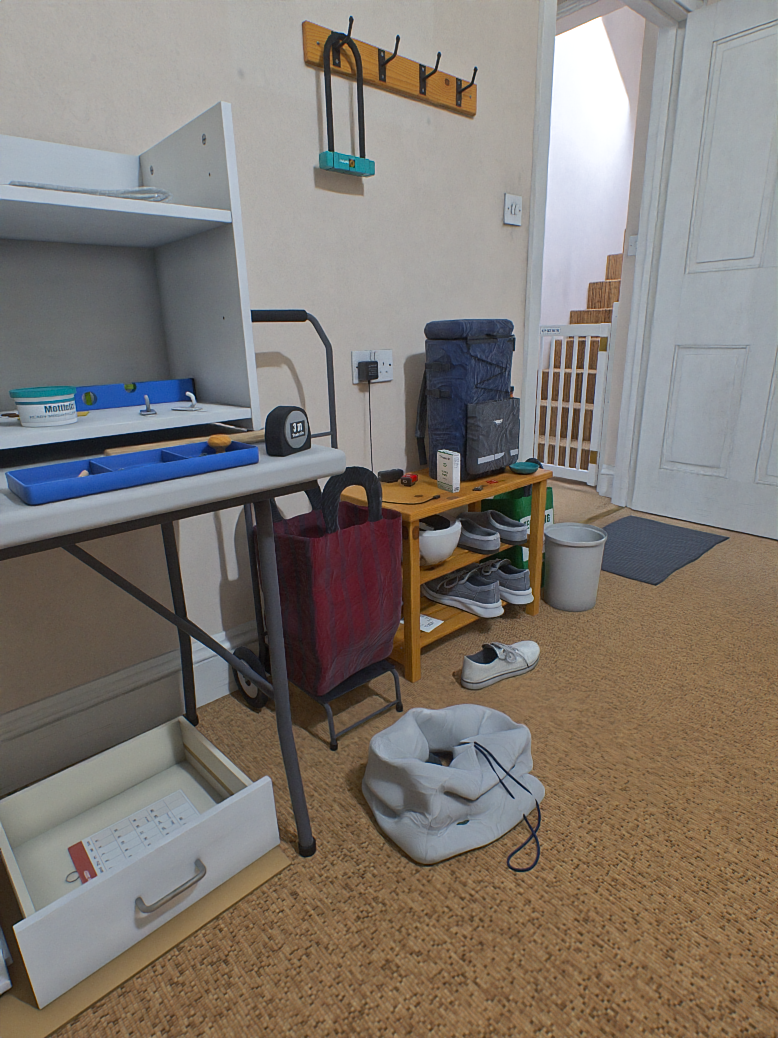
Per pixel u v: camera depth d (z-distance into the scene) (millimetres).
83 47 1034
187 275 1035
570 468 3352
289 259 1389
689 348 2555
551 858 1027
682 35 2338
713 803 1135
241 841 1000
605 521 2777
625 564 2260
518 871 1003
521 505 1944
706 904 938
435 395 1587
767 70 2132
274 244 1355
